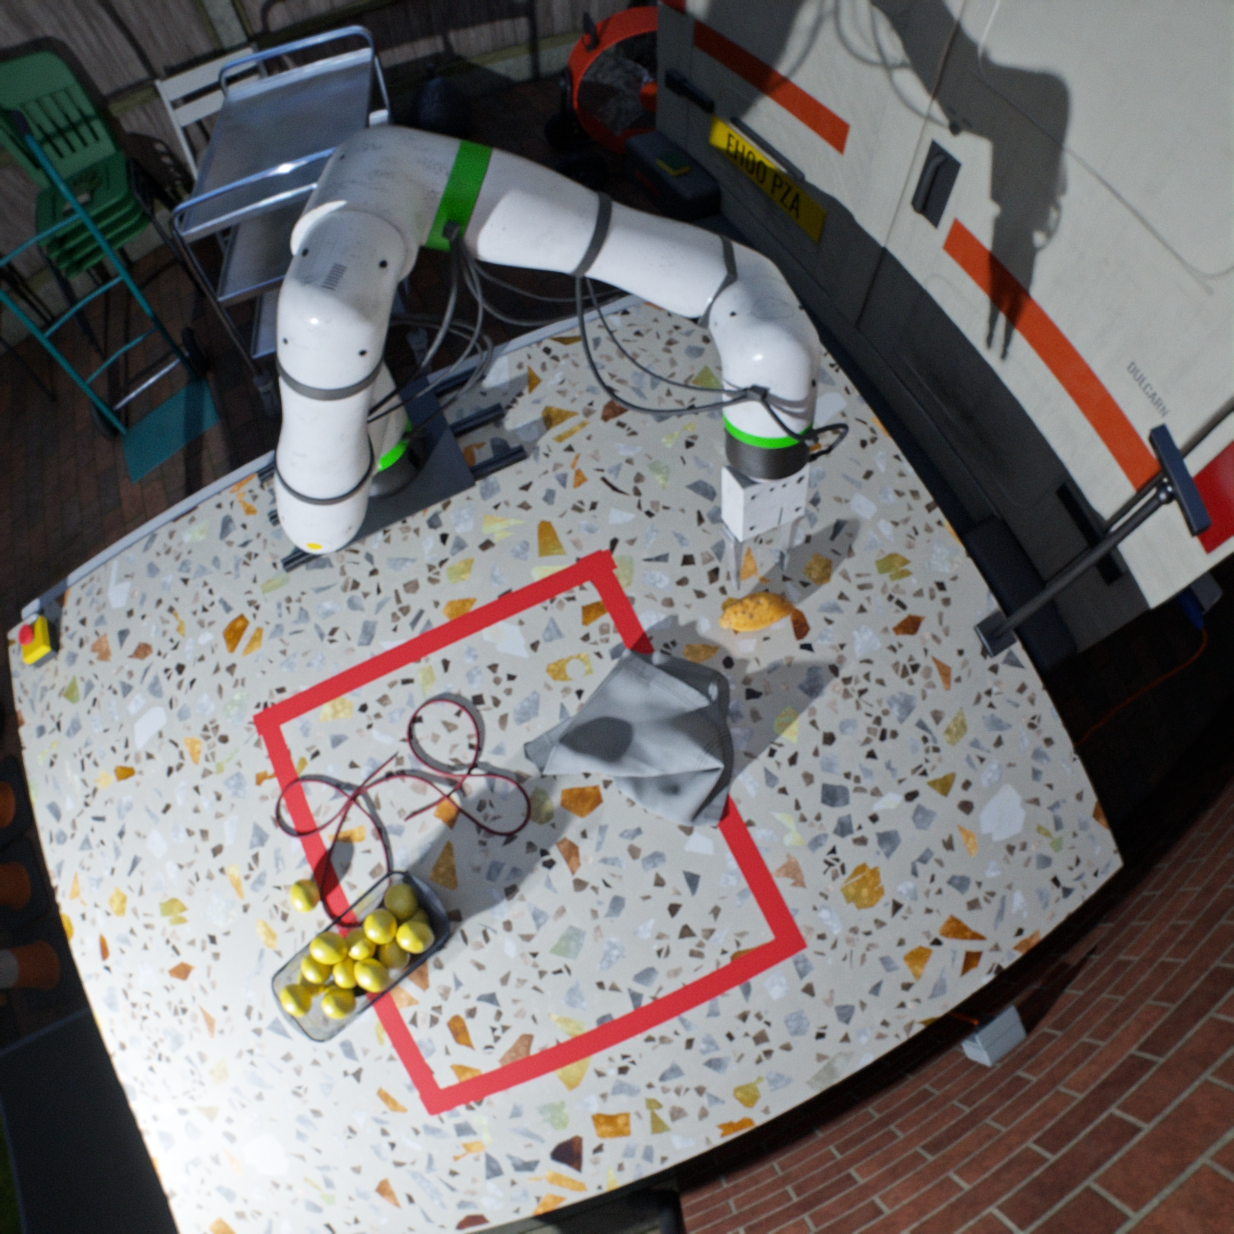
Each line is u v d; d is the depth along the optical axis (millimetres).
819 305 1865
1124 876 1456
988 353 1363
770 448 776
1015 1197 662
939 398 1604
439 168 603
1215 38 628
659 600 1125
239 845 1012
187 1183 821
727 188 1931
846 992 943
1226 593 2061
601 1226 1522
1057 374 1197
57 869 985
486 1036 931
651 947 971
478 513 1173
